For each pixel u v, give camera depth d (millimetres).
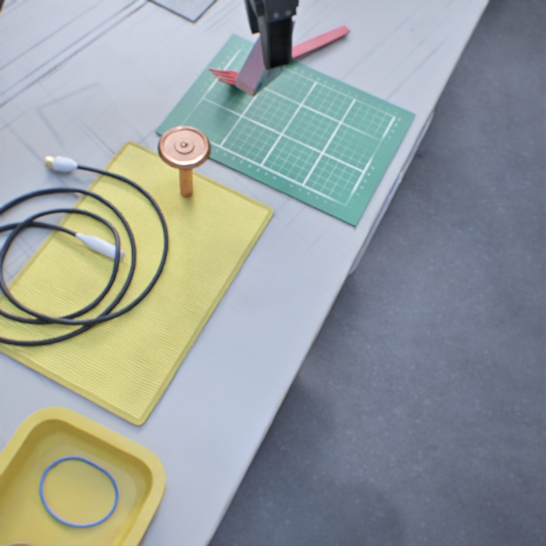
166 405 552
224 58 743
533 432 1471
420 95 748
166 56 739
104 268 604
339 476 1385
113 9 767
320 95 730
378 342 1540
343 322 1556
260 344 586
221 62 740
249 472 1372
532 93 1974
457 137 1863
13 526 494
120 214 626
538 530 1371
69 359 560
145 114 697
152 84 718
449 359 1536
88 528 499
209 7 783
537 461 1441
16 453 500
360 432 1434
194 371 568
